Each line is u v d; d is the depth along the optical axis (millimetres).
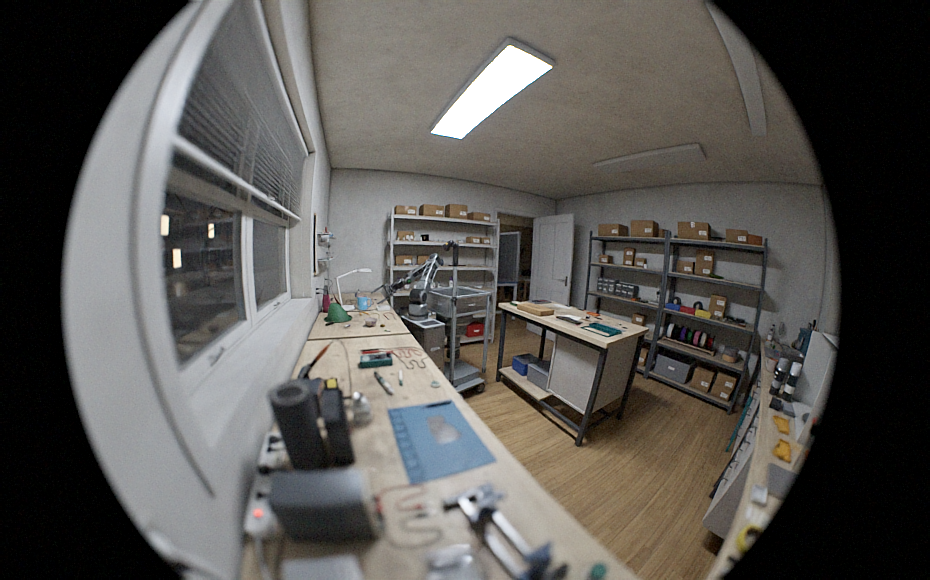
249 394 496
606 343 1327
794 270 834
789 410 311
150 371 167
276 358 778
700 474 867
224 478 274
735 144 862
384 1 541
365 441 637
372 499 373
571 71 940
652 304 2402
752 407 733
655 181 2254
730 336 1603
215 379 487
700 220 1900
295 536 271
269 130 716
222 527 192
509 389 2412
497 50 866
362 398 736
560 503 1036
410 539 344
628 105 1087
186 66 125
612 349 1473
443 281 3617
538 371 2145
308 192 1565
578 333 1542
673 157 1472
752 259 1329
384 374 1073
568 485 1161
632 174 2263
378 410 802
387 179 3049
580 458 1379
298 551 256
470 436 690
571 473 1257
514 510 419
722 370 1567
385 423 734
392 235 2913
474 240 3444
